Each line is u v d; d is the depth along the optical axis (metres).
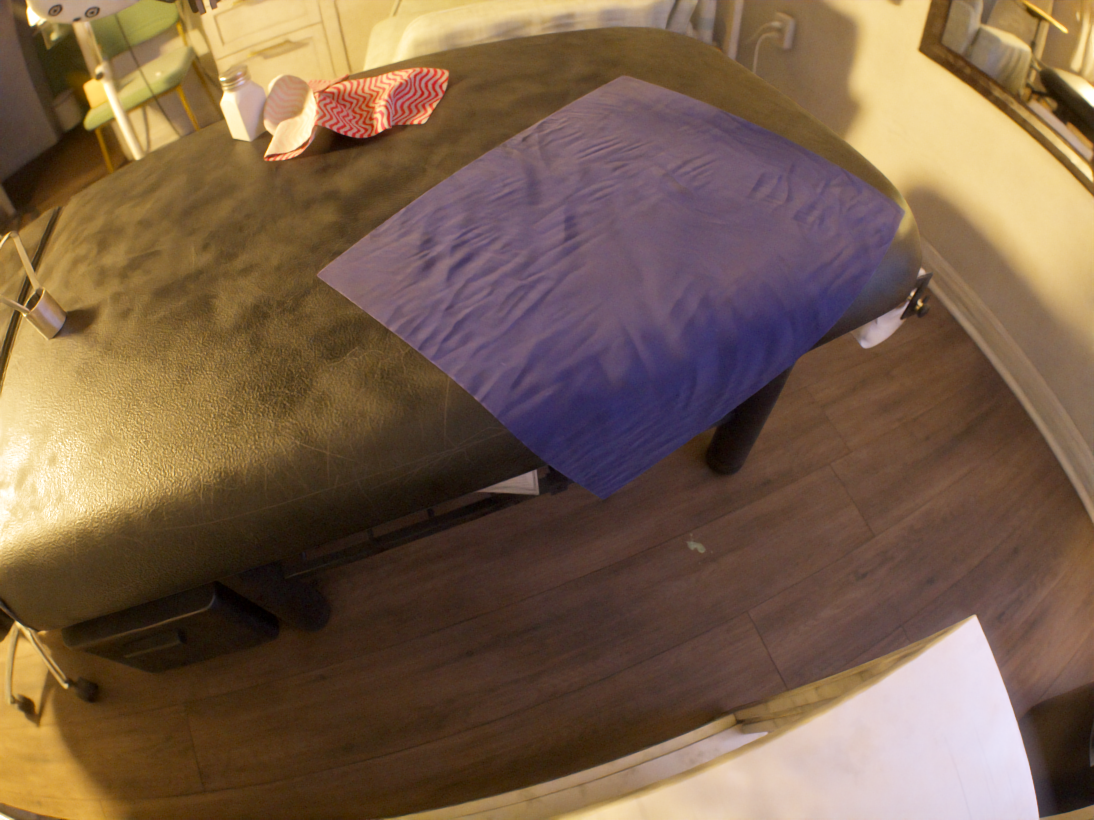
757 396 0.869
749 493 1.066
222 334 0.427
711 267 0.458
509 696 0.878
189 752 0.790
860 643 0.887
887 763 0.252
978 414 1.141
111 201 0.580
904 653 0.337
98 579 0.347
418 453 0.397
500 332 0.423
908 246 0.507
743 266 0.461
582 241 0.468
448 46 0.941
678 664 0.897
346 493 0.390
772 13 1.515
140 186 0.587
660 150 0.541
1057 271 0.944
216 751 0.798
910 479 1.061
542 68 0.666
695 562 0.997
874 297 0.495
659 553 1.010
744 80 0.670
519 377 0.410
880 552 0.980
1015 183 0.977
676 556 1.005
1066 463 1.032
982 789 0.226
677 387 0.442
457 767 0.810
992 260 1.144
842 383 1.202
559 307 0.435
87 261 0.509
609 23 0.972
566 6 0.929
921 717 0.264
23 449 0.373
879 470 1.078
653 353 0.429
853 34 1.255
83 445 0.375
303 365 0.411
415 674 0.899
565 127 0.570
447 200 0.501
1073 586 0.871
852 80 1.355
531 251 0.462
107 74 1.191
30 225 0.611
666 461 1.112
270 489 0.375
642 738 0.830
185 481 0.367
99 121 1.424
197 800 0.738
